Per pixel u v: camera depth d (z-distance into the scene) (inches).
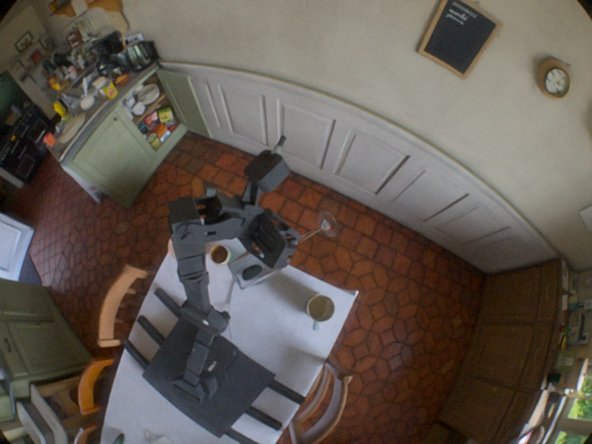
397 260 61.29
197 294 12.47
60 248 53.23
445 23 14.50
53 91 41.68
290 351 25.34
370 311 56.15
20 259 44.23
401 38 20.38
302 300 27.65
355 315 55.60
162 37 32.78
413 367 50.58
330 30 24.09
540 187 23.69
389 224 64.89
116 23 25.06
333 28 23.56
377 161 46.88
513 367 29.25
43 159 65.10
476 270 61.52
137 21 27.28
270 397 22.92
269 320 26.54
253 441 19.70
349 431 43.27
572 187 16.77
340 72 31.15
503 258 48.15
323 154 54.80
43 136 57.62
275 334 25.98
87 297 49.51
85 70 43.41
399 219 63.40
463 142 29.97
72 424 13.91
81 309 47.61
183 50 36.42
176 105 56.56
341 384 20.72
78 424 15.59
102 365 19.54
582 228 18.58
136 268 25.11
